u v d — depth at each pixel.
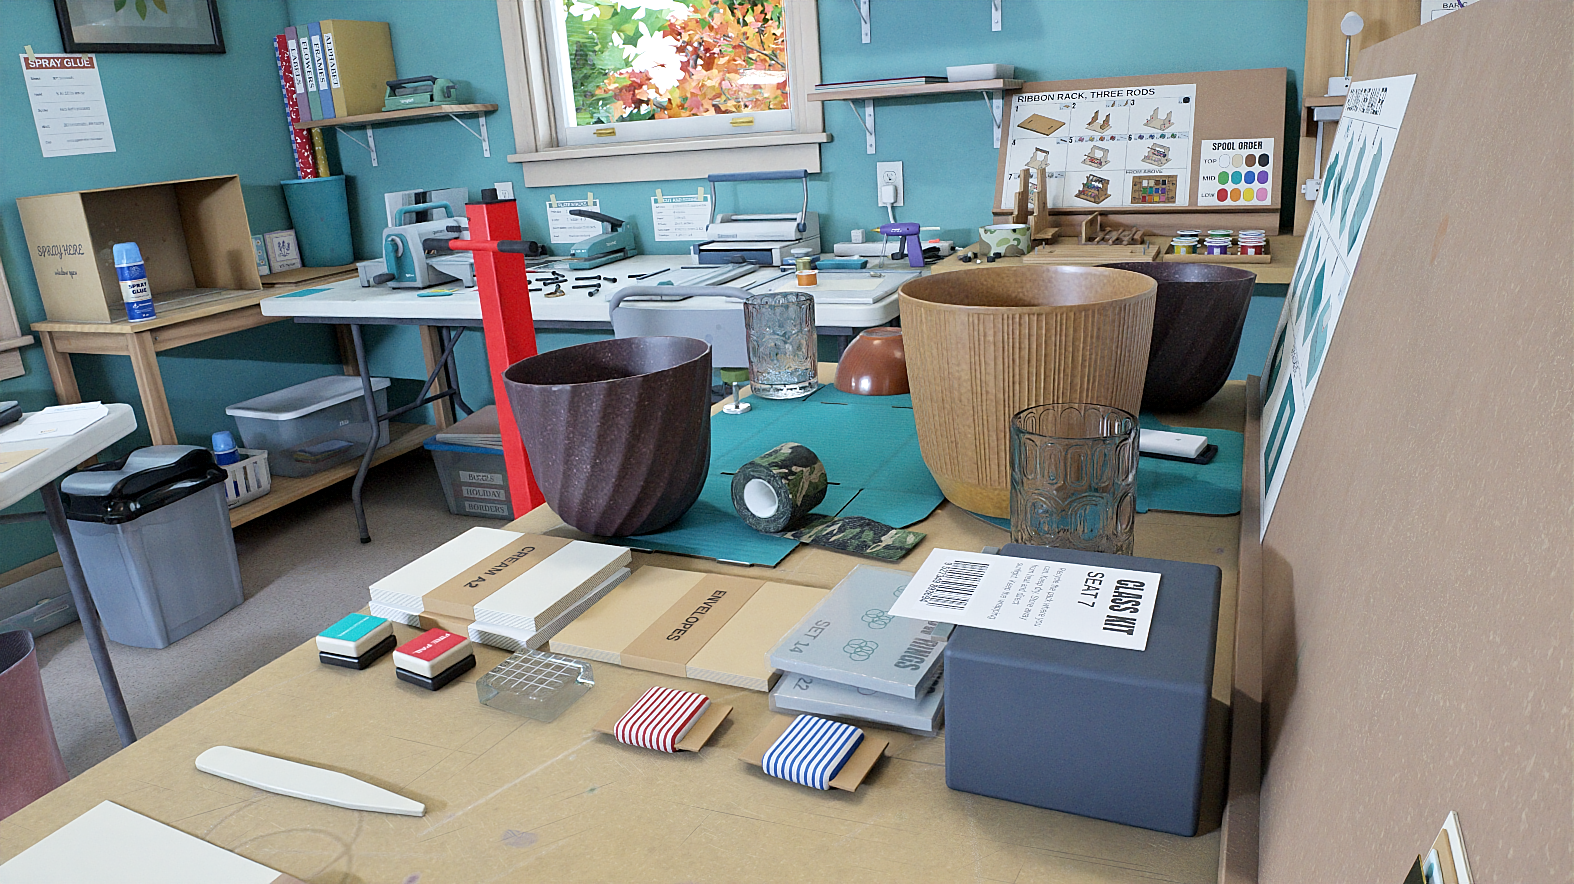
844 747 0.470
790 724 0.499
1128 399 0.704
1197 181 2.171
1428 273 0.381
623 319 2.131
